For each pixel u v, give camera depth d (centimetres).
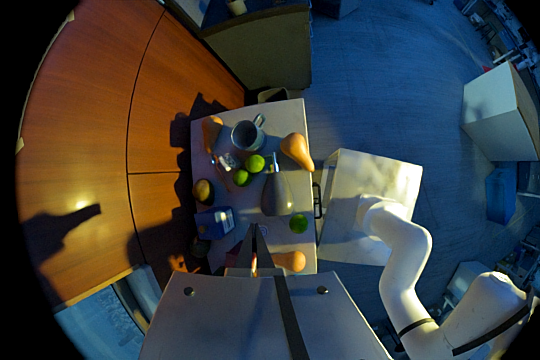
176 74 42.3
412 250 21.8
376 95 116.1
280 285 8.0
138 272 26.1
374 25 109.1
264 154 47.2
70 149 10.7
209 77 63.8
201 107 60.1
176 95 44.3
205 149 47.2
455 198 108.7
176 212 44.4
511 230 85.1
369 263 49.5
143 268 25.8
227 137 48.5
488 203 96.7
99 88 15.3
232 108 90.2
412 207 46.5
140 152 31.7
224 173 49.2
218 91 73.3
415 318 14.2
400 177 46.8
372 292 124.6
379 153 118.9
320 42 119.0
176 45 38.0
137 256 26.1
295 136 39.6
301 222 41.1
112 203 22.1
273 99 111.5
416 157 114.2
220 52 60.4
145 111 32.1
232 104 90.1
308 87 111.3
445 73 101.1
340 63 118.3
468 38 81.1
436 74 103.6
